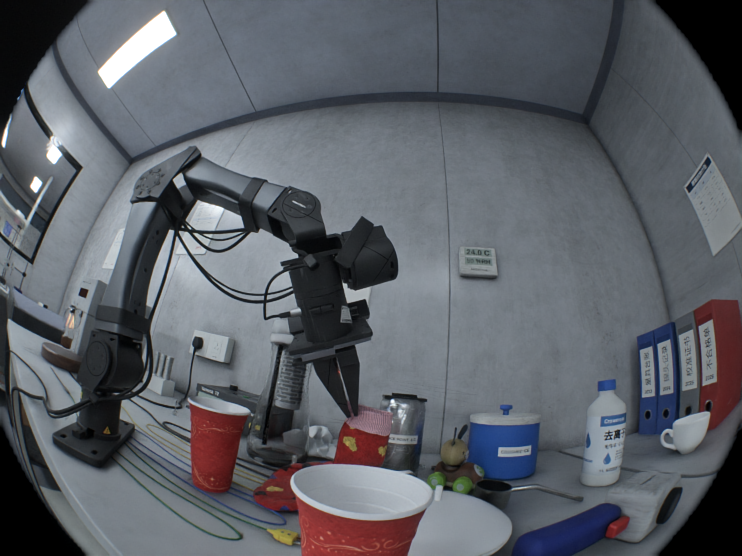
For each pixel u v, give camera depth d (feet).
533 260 2.508
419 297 2.529
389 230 2.905
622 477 0.682
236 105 4.391
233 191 1.022
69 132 2.943
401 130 3.695
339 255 0.970
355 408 1.003
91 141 3.865
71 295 3.656
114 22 1.436
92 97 3.023
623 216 2.547
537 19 2.116
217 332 2.671
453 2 2.300
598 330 2.066
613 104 2.504
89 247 4.220
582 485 0.792
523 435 1.212
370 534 0.260
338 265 1.033
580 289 2.282
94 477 0.321
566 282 2.344
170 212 1.083
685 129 1.126
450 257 2.663
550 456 1.486
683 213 1.567
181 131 4.897
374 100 4.211
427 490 0.383
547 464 1.299
